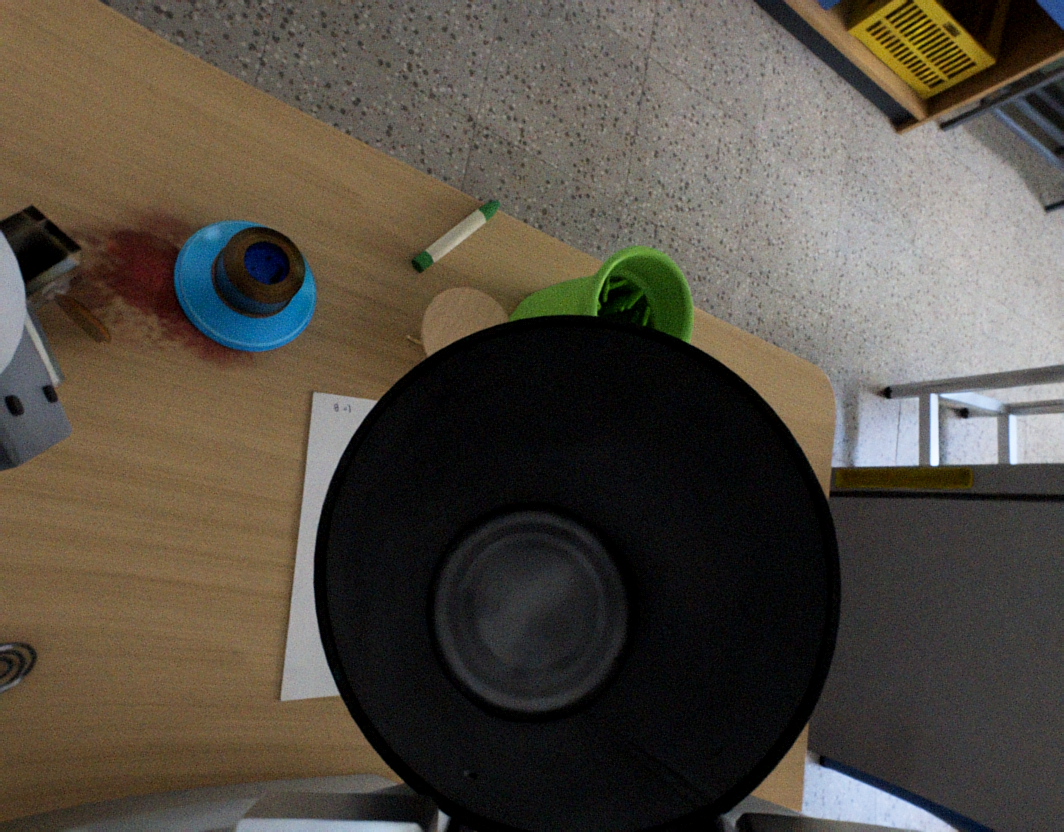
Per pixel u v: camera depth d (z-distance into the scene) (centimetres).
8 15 41.4
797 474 14.1
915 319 226.4
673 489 21.4
